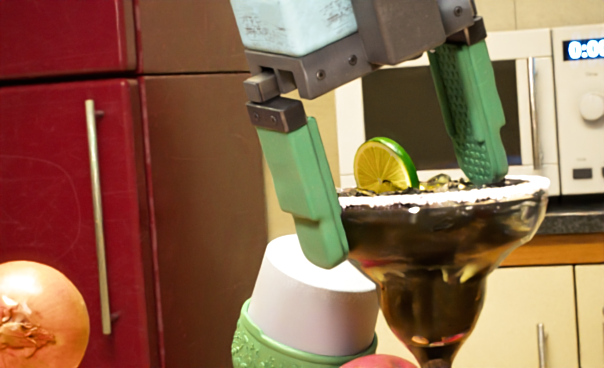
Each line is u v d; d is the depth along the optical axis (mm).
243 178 3031
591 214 2479
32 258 2615
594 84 2626
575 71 2633
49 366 940
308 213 787
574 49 2630
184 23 2788
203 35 2871
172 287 2683
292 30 754
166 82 2700
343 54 769
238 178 3006
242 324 996
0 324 927
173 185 2708
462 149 852
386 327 2604
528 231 814
